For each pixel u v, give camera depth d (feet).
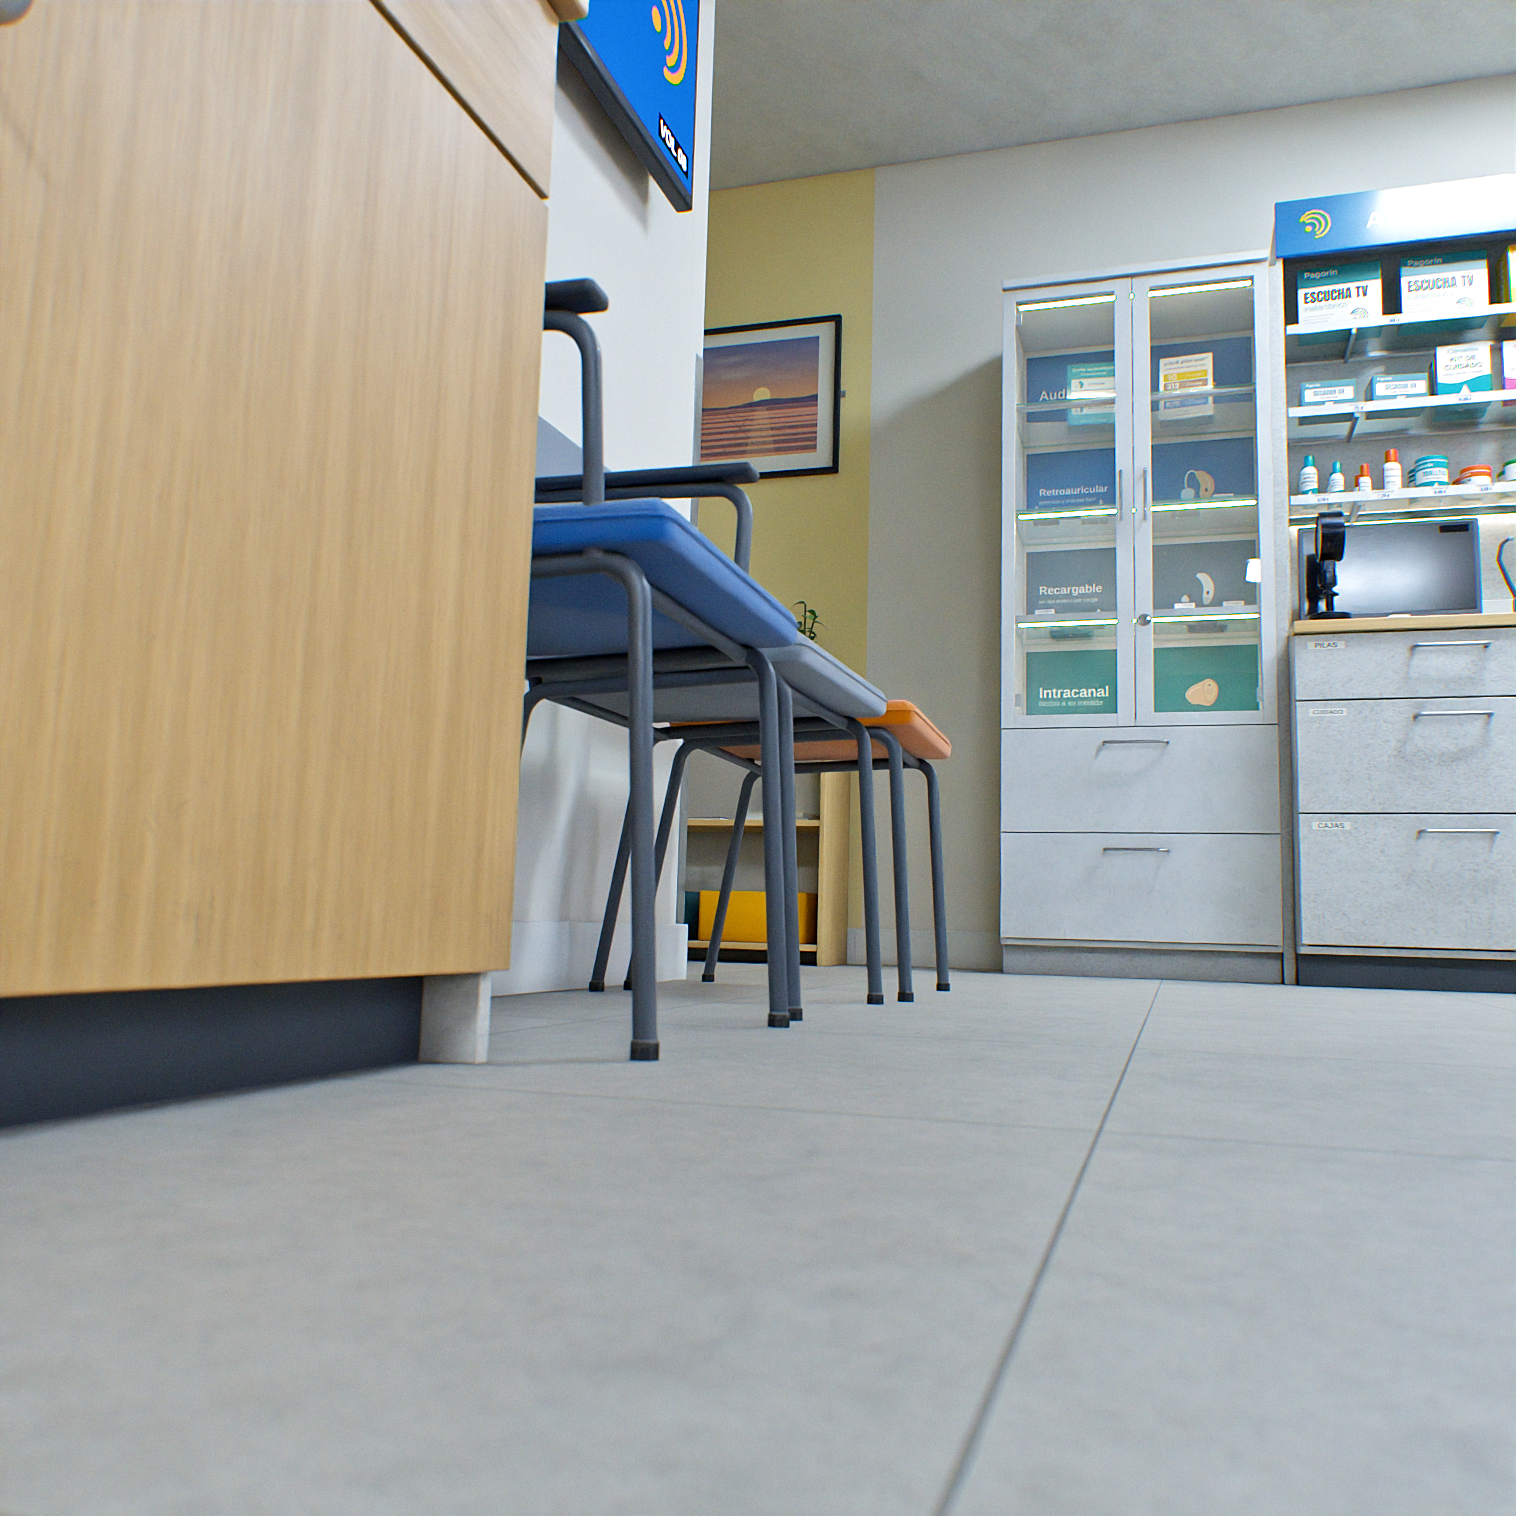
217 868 2.385
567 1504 0.847
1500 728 10.313
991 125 13.641
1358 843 10.504
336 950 2.718
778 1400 1.043
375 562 2.868
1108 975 11.498
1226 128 13.364
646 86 7.581
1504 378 11.664
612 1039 4.176
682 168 8.115
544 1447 0.937
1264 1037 5.011
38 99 2.029
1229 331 12.989
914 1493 0.878
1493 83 12.658
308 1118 2.406
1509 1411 1.063
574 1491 0.867
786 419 14.327
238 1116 2.407
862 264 14.346
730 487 5.278
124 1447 0.918
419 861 3.019
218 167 2.411
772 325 14.481
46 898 2.024
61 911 2.051
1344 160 12.976
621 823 7.807
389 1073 3.121
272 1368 1.084
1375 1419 1.037
